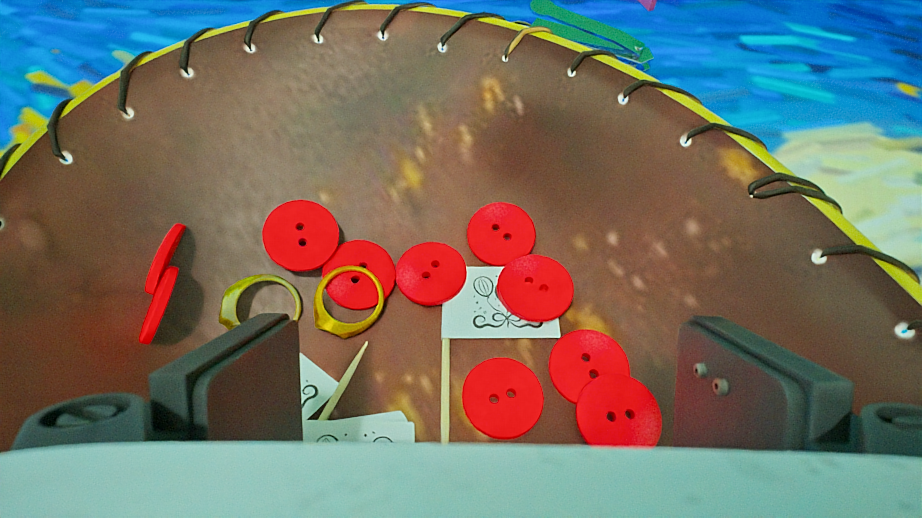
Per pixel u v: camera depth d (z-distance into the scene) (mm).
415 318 163
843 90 226
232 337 88
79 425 62
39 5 261
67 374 128
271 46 174
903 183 196
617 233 164
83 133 151
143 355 145
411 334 159
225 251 161
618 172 164
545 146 175
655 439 139
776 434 71
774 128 213
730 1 264
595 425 139
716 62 237
